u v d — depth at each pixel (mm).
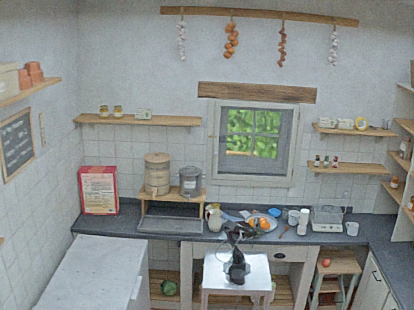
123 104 3105
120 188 3383
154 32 2876
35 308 2074
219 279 2556
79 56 2979
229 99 3035
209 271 2642
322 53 2839
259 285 2492
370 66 2838
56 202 2705
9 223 1999
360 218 3205
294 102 2999
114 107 2960
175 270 3671
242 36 2843
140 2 2795
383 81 2871
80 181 3089
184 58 2842
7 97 1557
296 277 3228
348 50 2810
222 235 2962
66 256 2622
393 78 2853
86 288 2306
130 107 3111
